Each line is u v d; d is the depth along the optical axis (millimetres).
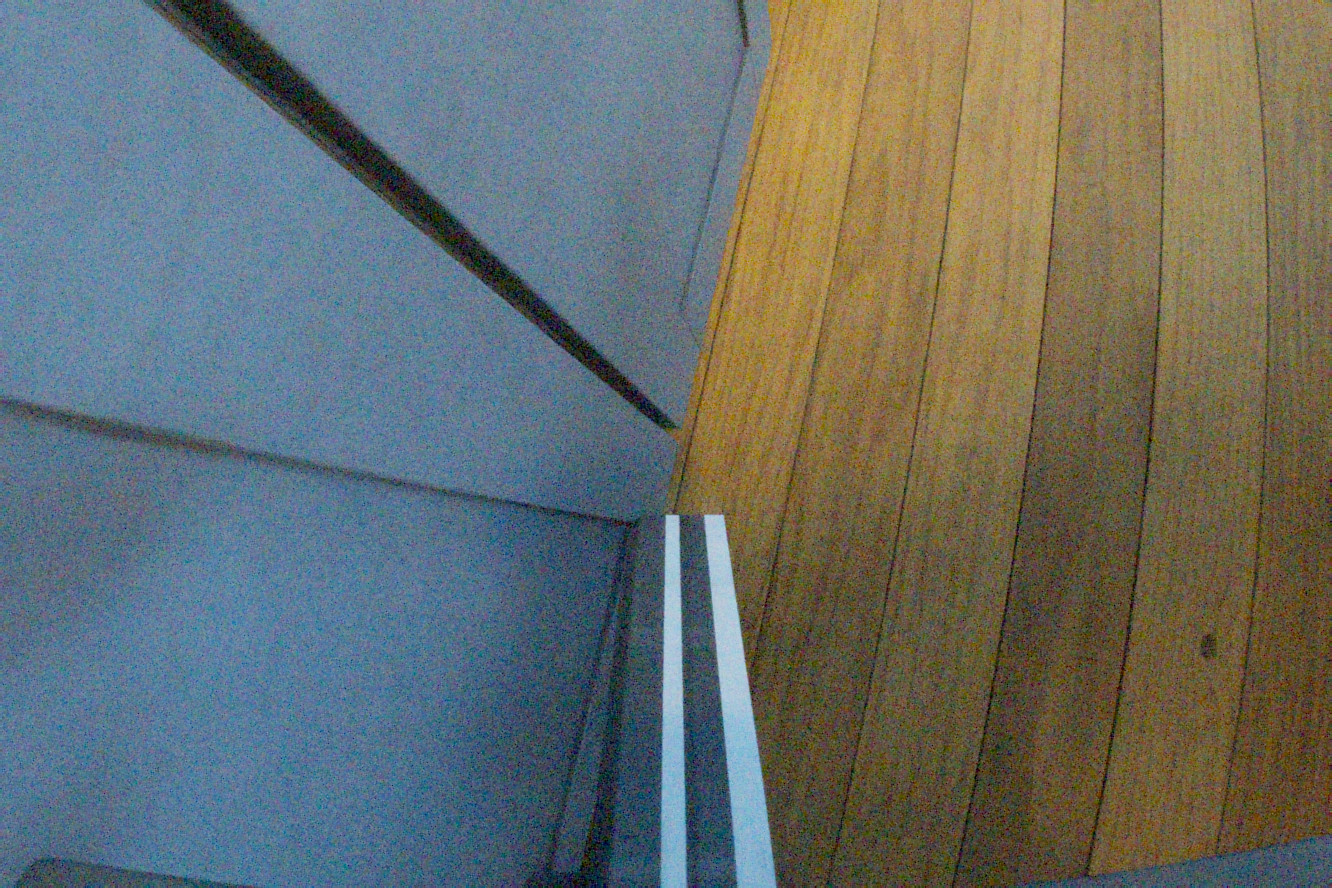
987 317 747
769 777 687
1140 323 706
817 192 829
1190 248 711
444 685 293
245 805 183
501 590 335
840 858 653
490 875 380
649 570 82
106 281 118
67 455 122
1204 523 646
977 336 744
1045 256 747
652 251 470
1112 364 704
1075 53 796
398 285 207
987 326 744
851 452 747
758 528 750
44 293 107
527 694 392
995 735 648
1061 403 707
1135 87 768
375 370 205
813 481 749
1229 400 666
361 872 248
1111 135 761
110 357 122
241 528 171
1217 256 702
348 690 226
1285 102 720
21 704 116
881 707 679
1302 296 670
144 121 118
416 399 228
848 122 843
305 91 161
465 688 314
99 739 135
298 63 152
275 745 194
